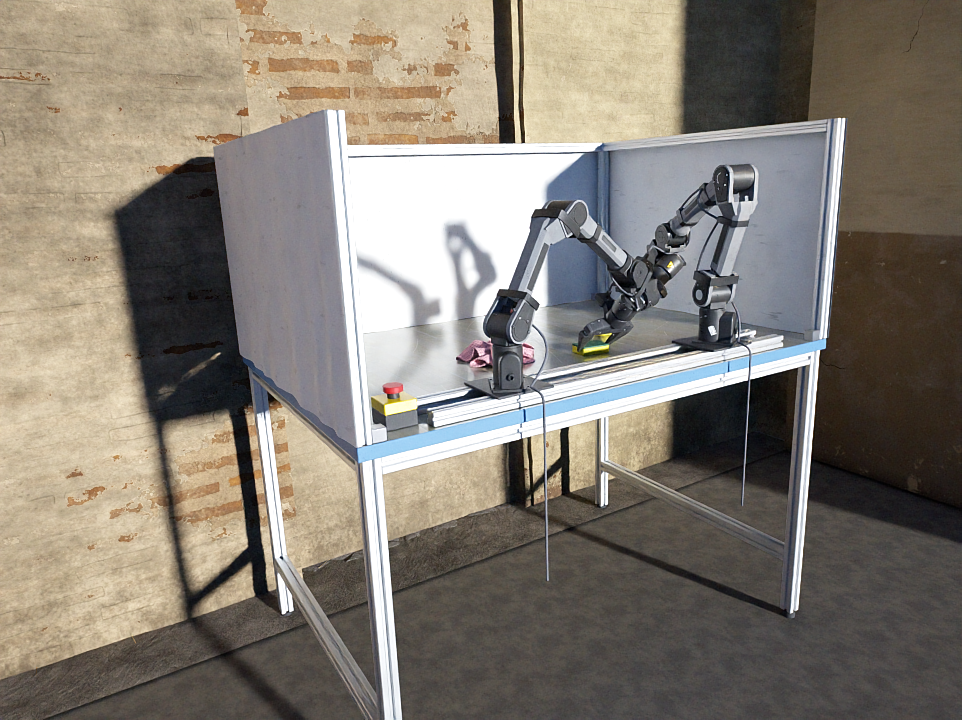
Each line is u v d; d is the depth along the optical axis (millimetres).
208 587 2231
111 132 1855
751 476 3101
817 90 2924
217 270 2064
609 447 3072
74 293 1877
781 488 2972
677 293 2358
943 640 1983
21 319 1829
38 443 1901
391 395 1334
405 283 2253
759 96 3152
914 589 2227
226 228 1884
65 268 1856
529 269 1428
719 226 2160
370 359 1875
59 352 1888
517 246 2440
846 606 2155
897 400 2852
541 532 2664
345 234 1160
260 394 2034
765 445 3422
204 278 2048
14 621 1958
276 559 2141
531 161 2405
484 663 1966
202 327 2078
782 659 1933
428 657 2001
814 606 2161
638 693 1828
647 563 2439
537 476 2880
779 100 3203
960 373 2632
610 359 1654
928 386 2739
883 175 2753
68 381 1914
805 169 1880
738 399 3496
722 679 1866
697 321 2186
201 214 2011
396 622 2167
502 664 1959
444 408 1343
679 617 2135
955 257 2582
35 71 1740
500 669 1939
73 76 1788
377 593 1333
